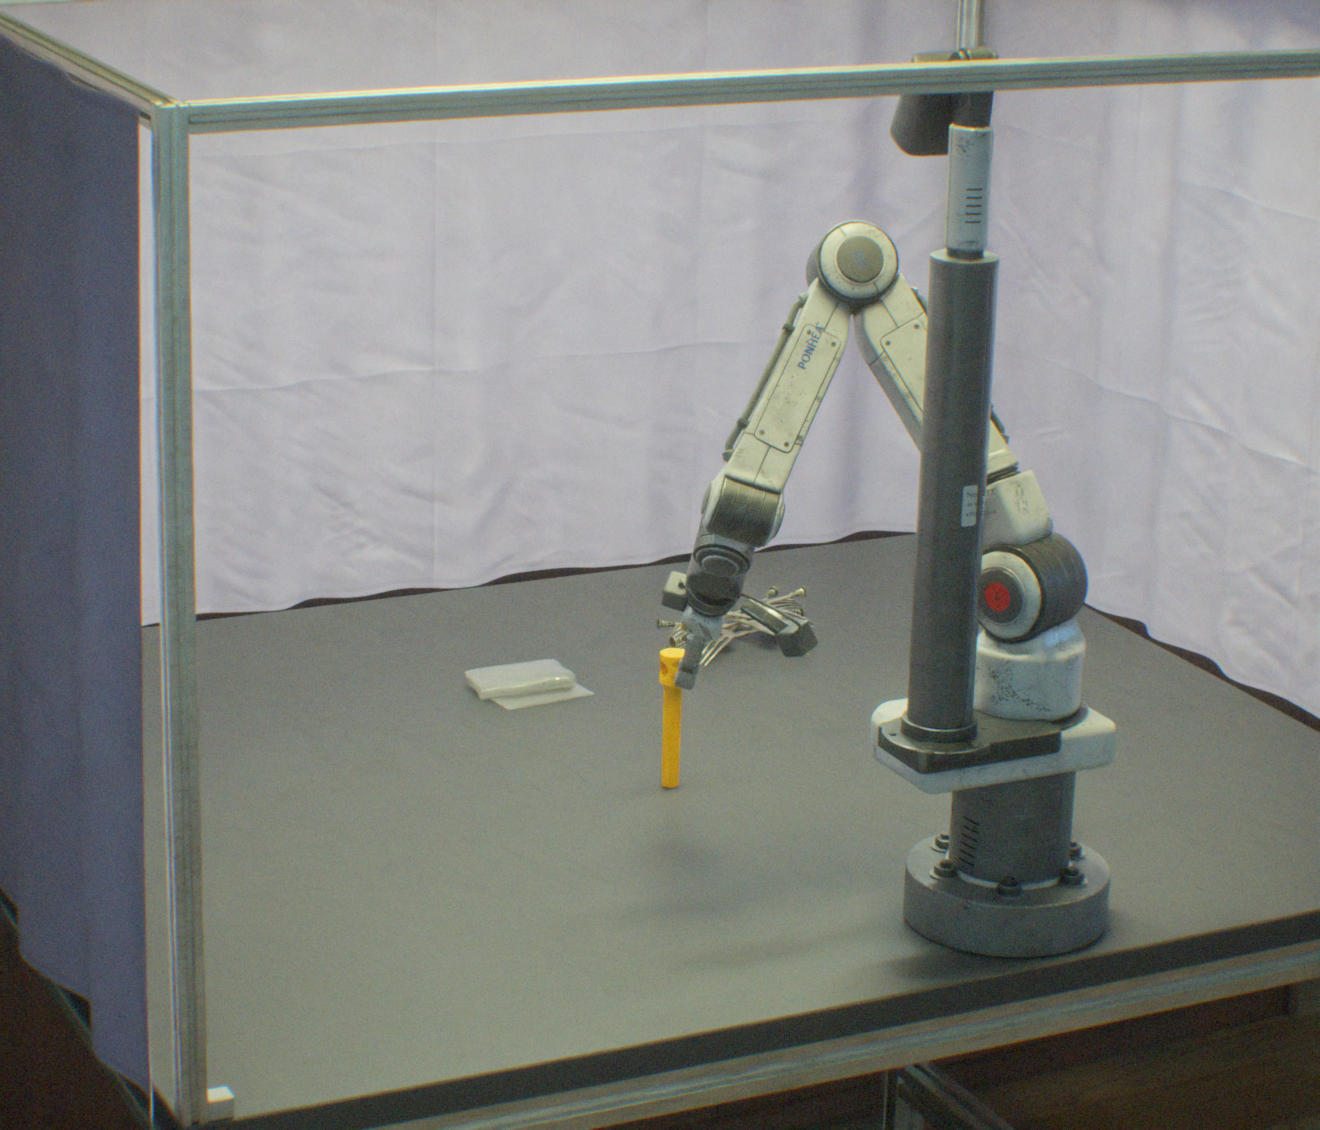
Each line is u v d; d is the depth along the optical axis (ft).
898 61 11.500
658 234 11.240
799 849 9.027
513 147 10.908
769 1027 7.964
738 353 11.515
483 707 10.080
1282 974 8.738
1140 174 10.722
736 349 11.510
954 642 8.006
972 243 7.730
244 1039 7.764
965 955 8.354
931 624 8.001
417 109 6.859
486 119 10.800
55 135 7.191
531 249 11.069
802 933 8.468
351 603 11.046
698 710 10.105
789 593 11.279
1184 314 10.556
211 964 8.176
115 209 6.790
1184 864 8.979
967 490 7.889
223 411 10.705
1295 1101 13.810
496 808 9.266
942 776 8.130
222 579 10.882
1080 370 11.211
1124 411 10.953
